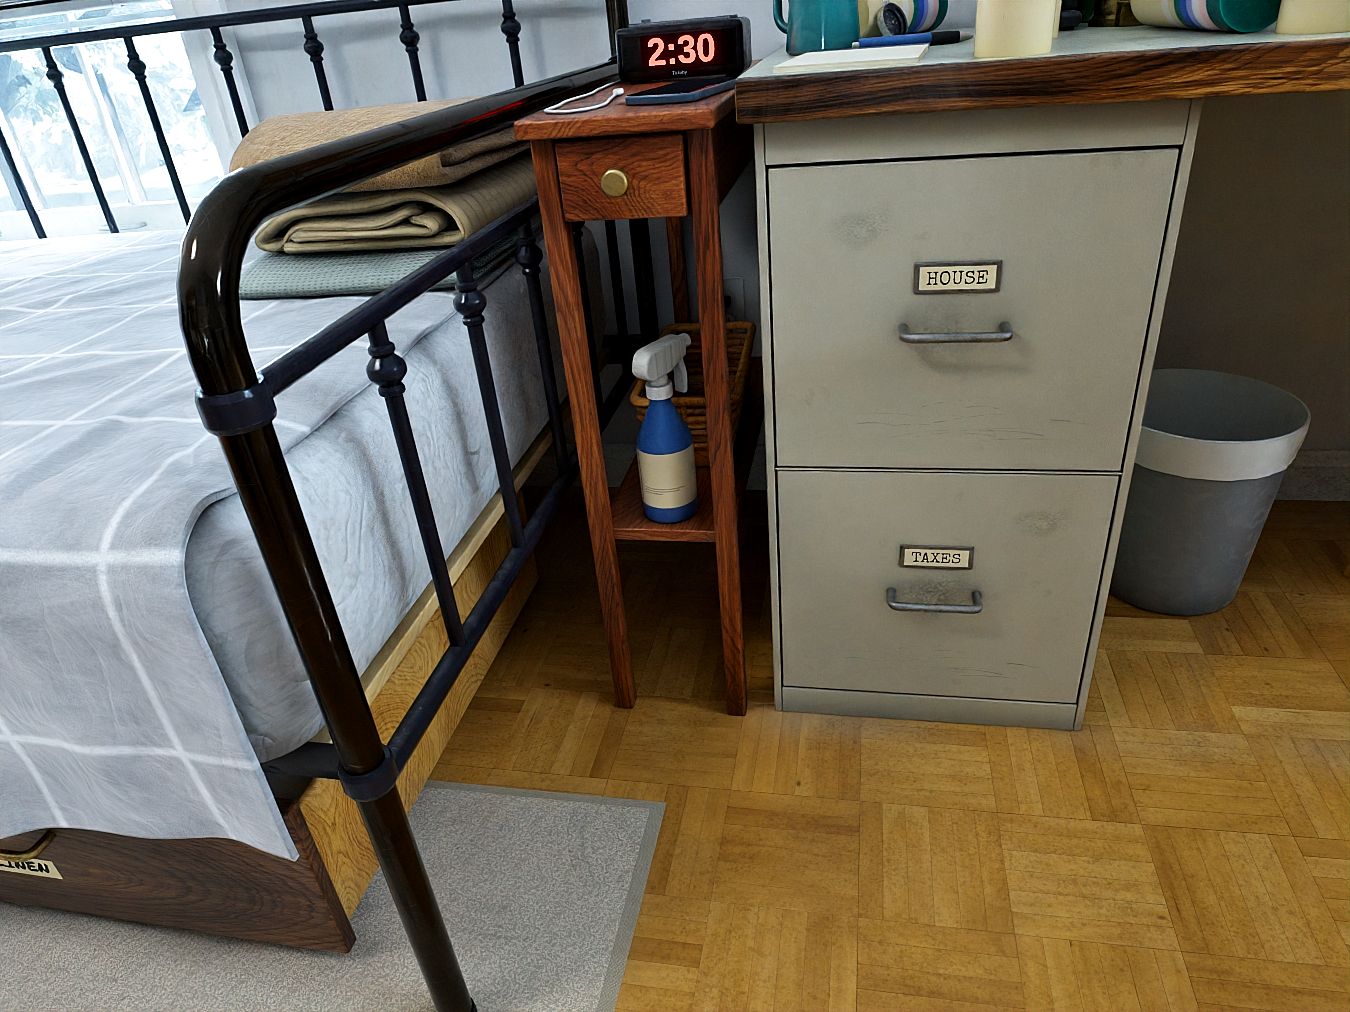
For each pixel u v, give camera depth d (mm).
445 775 1112
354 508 716
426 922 741
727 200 1438
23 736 675
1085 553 961
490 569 1215
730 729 1141
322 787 838
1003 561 985
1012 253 819
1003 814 989
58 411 754
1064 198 787
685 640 1308
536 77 1397
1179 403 1314
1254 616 1244
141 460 645
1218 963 819
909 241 831
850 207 826
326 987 869
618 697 1183
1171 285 1375
